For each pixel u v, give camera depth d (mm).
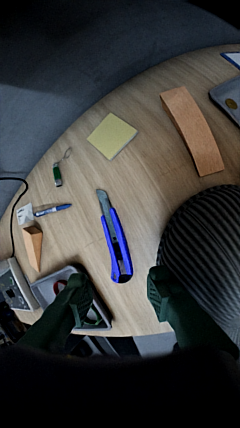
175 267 104
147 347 354
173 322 59
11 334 2278
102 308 275
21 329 2567
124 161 222
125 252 235
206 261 77
